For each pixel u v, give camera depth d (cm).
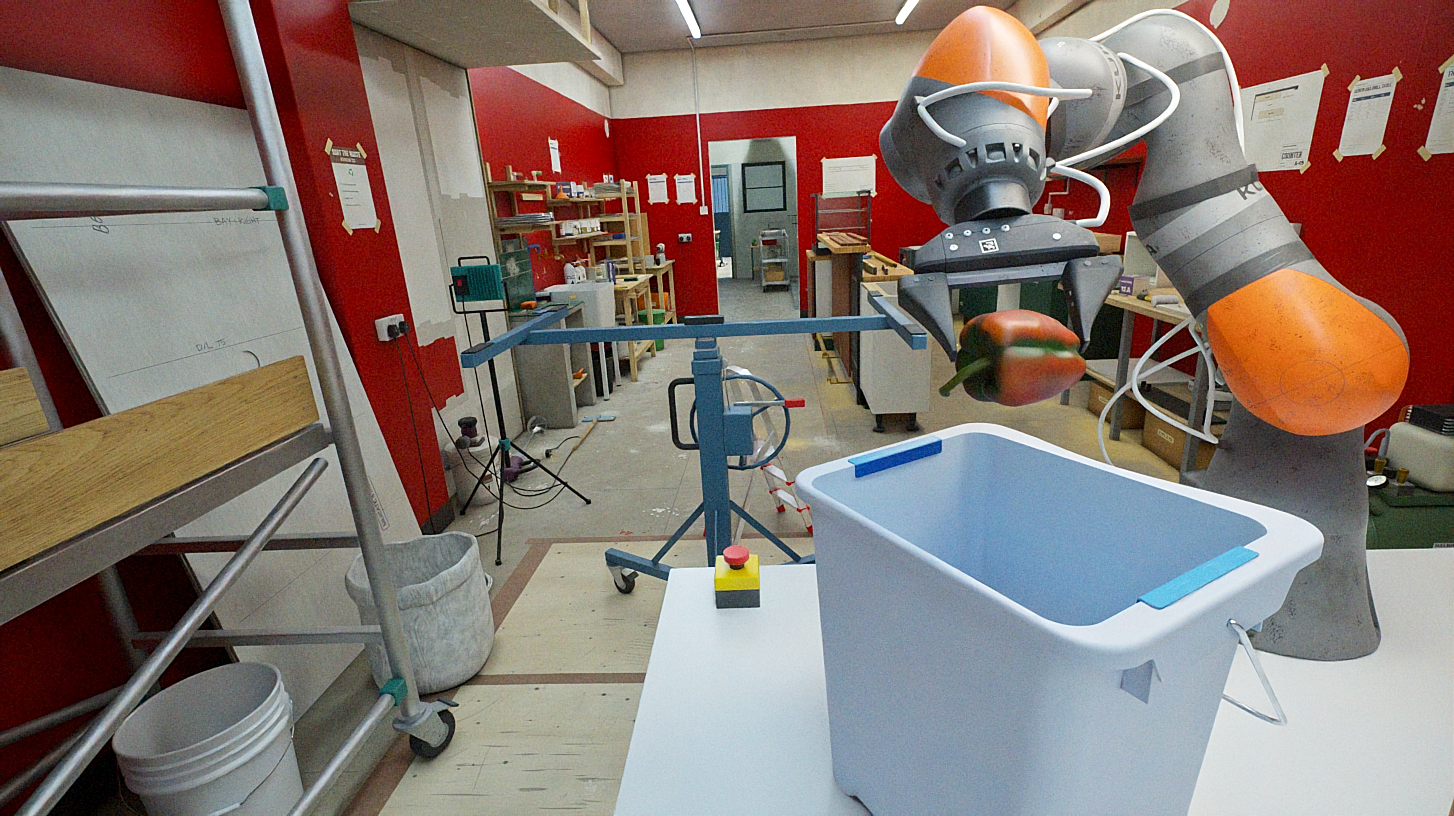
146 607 191.0
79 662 173.5
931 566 48.3
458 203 372.5
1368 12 284.4
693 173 772.2
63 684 169.7
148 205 108.6
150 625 192.0
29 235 157.6
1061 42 71.8
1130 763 48.1
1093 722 43.3
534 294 492.0
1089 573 64.2
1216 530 54.2
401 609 199.1
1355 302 76.7
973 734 49.2
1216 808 66.0
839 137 752.1
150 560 192.5
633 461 389.6
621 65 740.1
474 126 396.6
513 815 165.6
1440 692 79.2
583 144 642.1
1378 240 264.7
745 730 78.2
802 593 104.4
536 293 493.1
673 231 792.9
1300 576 84.9
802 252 791.6
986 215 56.2
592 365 504.0
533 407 452.1
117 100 185.5
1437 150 241.5
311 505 222.6
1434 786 67.6
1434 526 213.1
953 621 48.2
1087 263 53.1
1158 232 87.0
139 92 192.5
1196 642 42.0
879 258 536.5
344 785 177.9
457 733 192.6
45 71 171.2
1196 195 82.7
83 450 101.1
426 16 284.9
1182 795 55.2
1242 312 80.4
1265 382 79.0
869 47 724.0
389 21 289.7
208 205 119.8
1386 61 276.7
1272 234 80.3
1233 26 363.6
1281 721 51.2
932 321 54.1
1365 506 84.6
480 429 388.4
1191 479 103.0
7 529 91.3
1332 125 302.6
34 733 149.8
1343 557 84.0
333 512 231.5
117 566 183.4
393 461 279.5
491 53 354.5
